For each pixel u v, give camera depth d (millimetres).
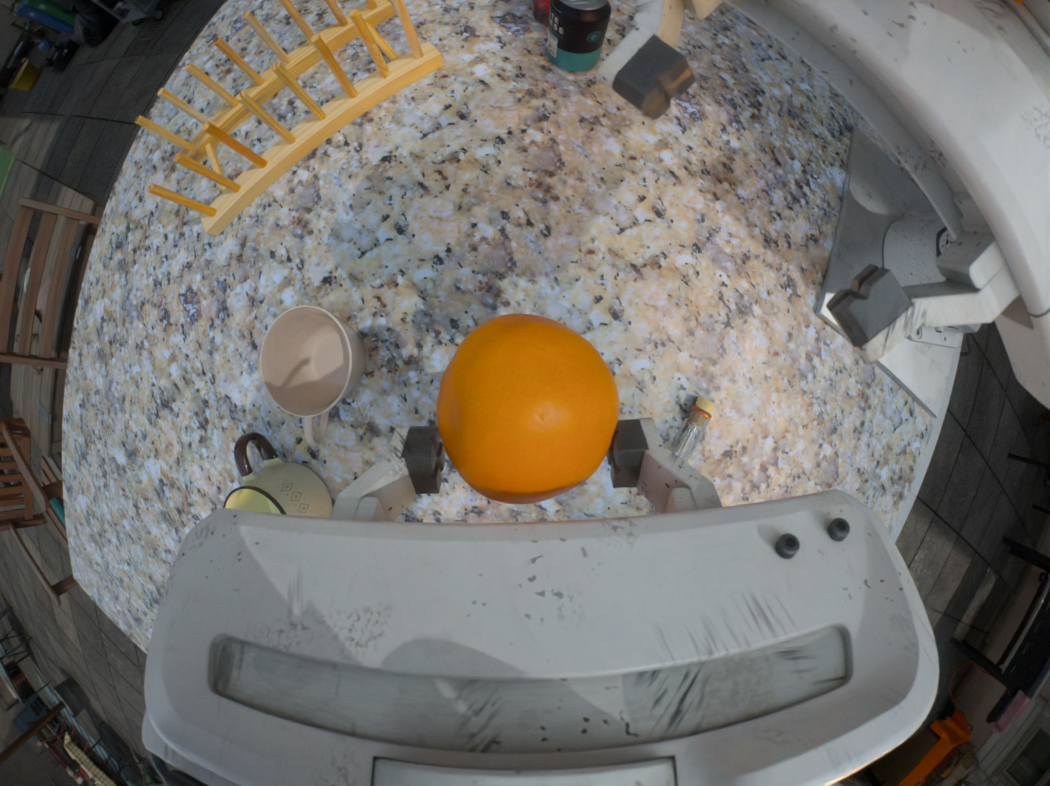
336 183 364
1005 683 715
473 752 54
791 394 382
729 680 61
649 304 375
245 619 71
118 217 363
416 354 383
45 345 557
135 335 383
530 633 72
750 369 380
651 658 65
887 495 395
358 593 79
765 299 372
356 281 375
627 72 71
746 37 330
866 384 379
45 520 946
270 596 76
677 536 87
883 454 389
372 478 117
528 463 107
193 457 399
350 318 380
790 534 80
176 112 345
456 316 379
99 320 381
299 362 367
